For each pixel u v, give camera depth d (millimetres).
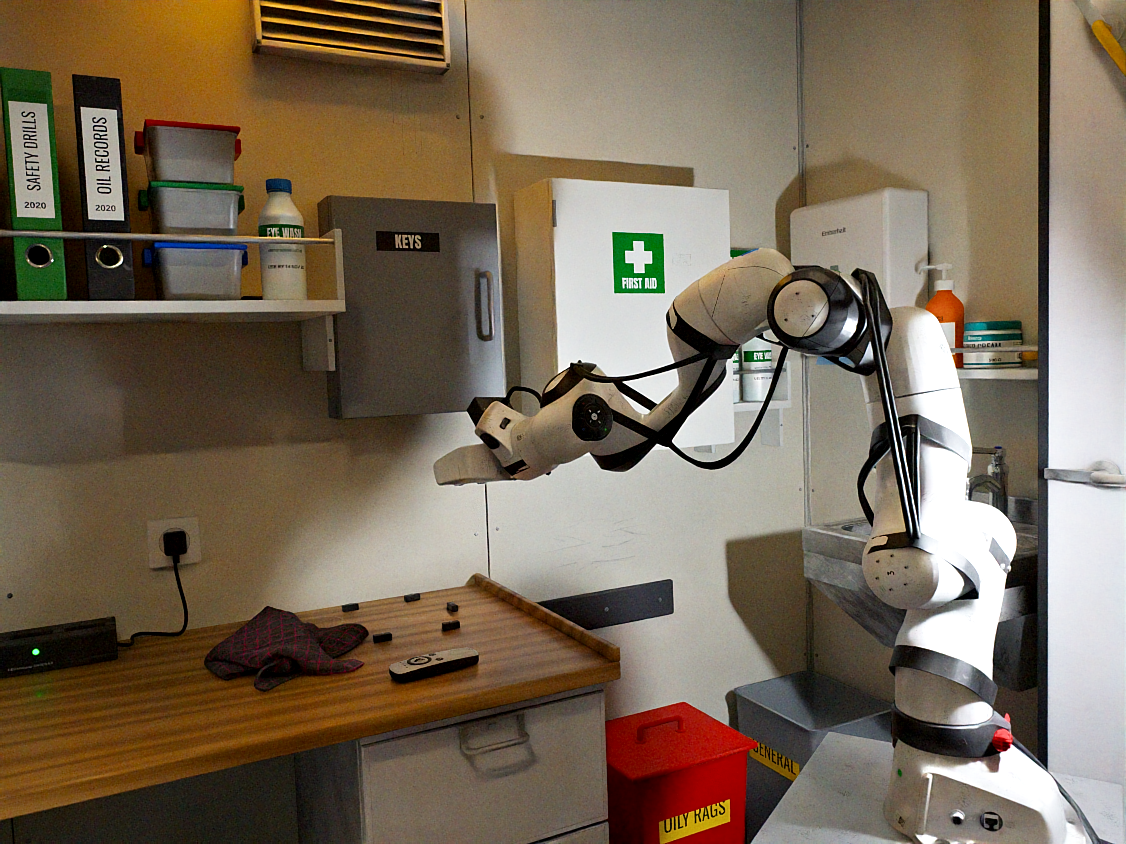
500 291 1894
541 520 1964
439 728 1288
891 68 1991
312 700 1268
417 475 1829
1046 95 1364
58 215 1263
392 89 1769
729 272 1187
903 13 1952
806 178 2247
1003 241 1773
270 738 1146
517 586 1944
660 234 1858
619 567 2062
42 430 1520
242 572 1680
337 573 1763
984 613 1074
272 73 1664
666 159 2070
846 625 2223
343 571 1768
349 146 1736
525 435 1317
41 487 1523
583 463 2006
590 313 1791
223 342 1646
